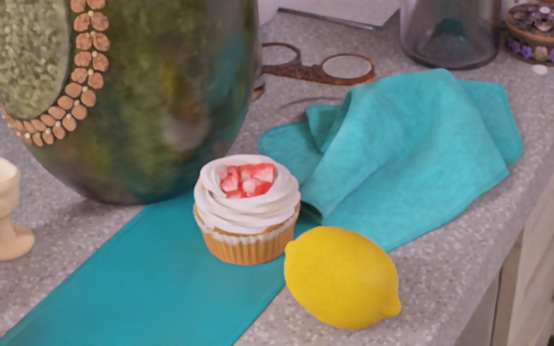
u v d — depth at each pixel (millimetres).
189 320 582
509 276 911
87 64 574
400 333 555
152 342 571
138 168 630
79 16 557
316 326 568
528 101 740
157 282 613
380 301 533
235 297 594
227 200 599
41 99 600
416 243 618
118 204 678
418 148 692
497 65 789
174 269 622
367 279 530
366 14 870
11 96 616
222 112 629
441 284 584
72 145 620
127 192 655
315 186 633
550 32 766
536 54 778
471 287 591
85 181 649
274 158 706
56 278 628
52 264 640
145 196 663
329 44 843
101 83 581
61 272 633
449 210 635
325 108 735
